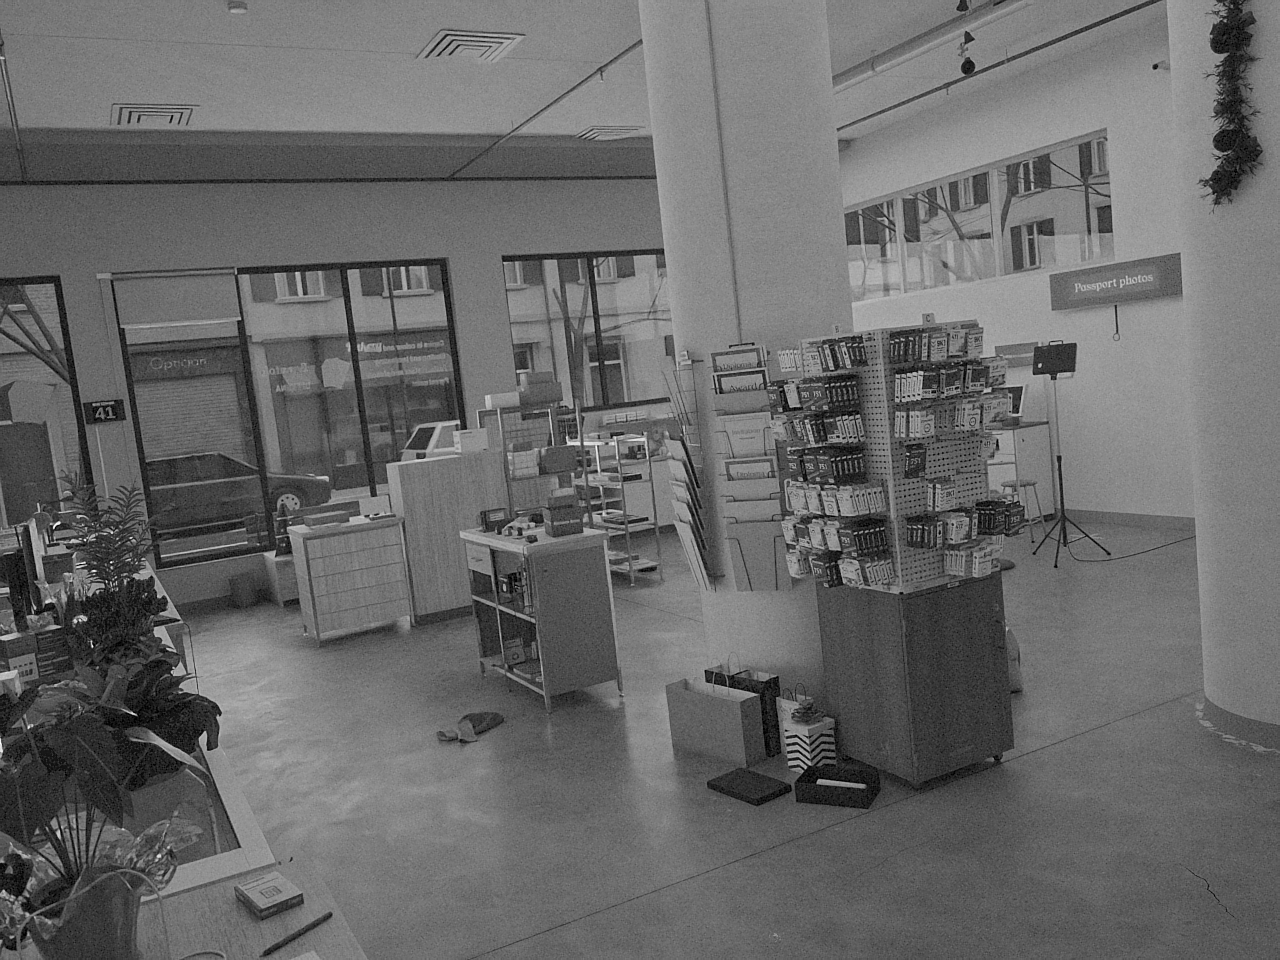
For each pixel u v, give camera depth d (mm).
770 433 4839
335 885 4019
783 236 4850
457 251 11387
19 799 1470
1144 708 4940
